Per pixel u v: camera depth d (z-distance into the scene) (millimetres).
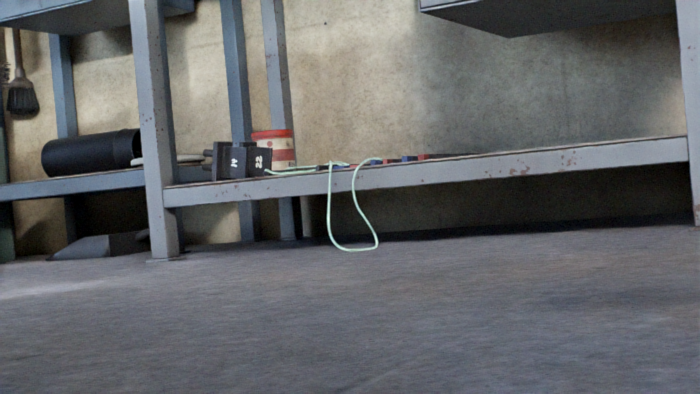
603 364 587
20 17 2612
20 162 3214
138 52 2149
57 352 853
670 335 664
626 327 714
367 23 2594
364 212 2629
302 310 1002
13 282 1883
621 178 2305
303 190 1973
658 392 502
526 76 2399
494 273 1208
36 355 845
